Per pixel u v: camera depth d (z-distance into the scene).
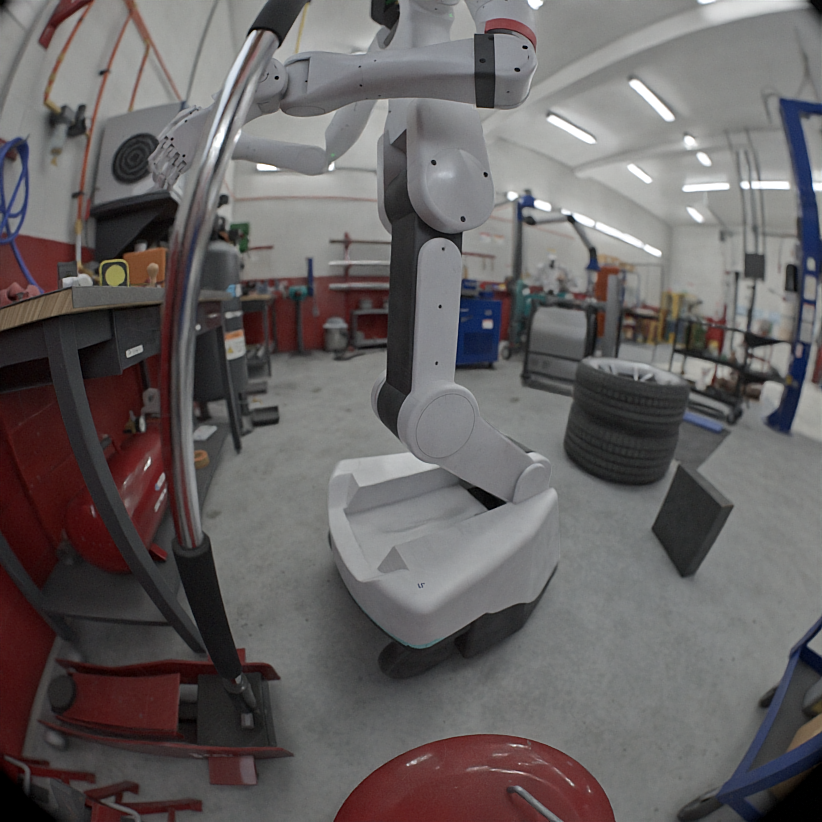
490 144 4.661
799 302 1.296
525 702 0.451
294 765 0.297
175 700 0.294
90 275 0.711
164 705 0.275
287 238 4.072
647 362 4.479
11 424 0.398
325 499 1.262
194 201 0.161
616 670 0.468
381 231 4.542
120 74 0.526
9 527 0.322
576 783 0.119
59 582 0.393
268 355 3.060
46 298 0.231
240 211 3.683
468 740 0.205
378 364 3.780
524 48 0.220
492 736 0.207
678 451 1.520
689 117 2.247
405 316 0.527
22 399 0.454
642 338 7.184
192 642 0.483
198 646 0.492
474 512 0.767
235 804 0.169
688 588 0.634
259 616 0.678
